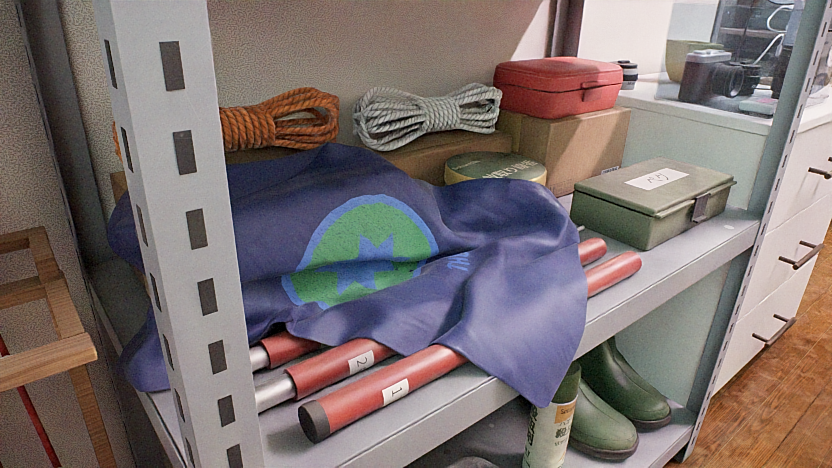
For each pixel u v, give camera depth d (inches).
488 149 33.47
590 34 44.90
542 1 39.92
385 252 23.55
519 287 22.78
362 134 28.82
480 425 39.72
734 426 45.42
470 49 37.09
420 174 30.45
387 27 32.33
